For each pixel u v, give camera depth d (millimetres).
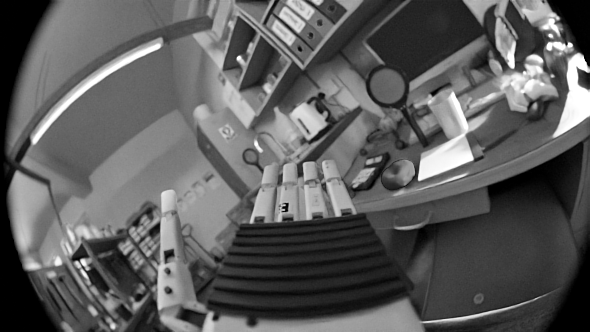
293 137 1397
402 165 349
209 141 1575
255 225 91
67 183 1053
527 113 120
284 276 56
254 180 1699
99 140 1847
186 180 3423
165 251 75
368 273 53
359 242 71
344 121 858
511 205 230
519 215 189
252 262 64
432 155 329
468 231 318
